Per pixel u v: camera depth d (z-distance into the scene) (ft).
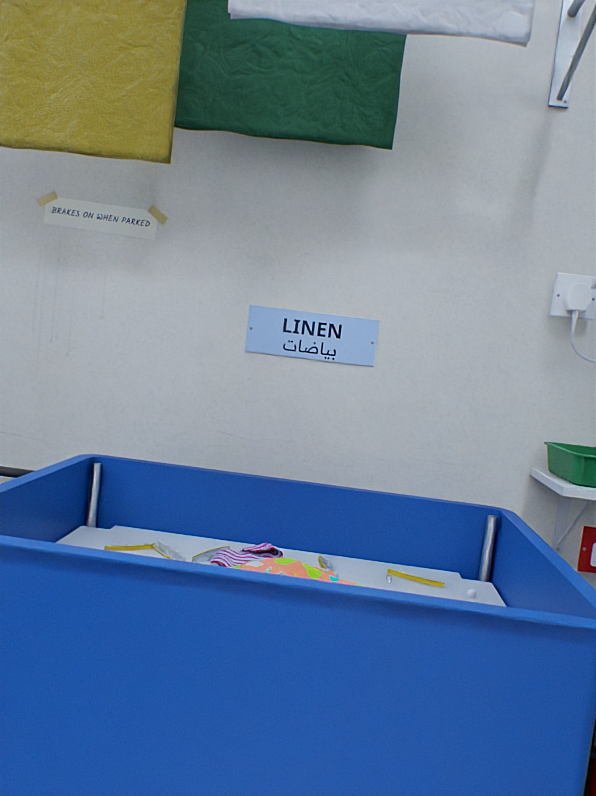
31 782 2.855
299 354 4.758
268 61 4.335
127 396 4.880
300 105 4.338
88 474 4.707
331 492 4.641
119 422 4.897
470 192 4.607
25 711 2.836
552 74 4.512
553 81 4.501
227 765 2.785
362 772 2.745
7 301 4.899
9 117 4.080
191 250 4.775
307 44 4.315
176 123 4.393
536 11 4.498
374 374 4.738
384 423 4.756
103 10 4.000
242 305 4.775
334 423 4.782
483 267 4.634
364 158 4.645
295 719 2.751
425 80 4.580
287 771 2.768
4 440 4.971
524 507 4.722
